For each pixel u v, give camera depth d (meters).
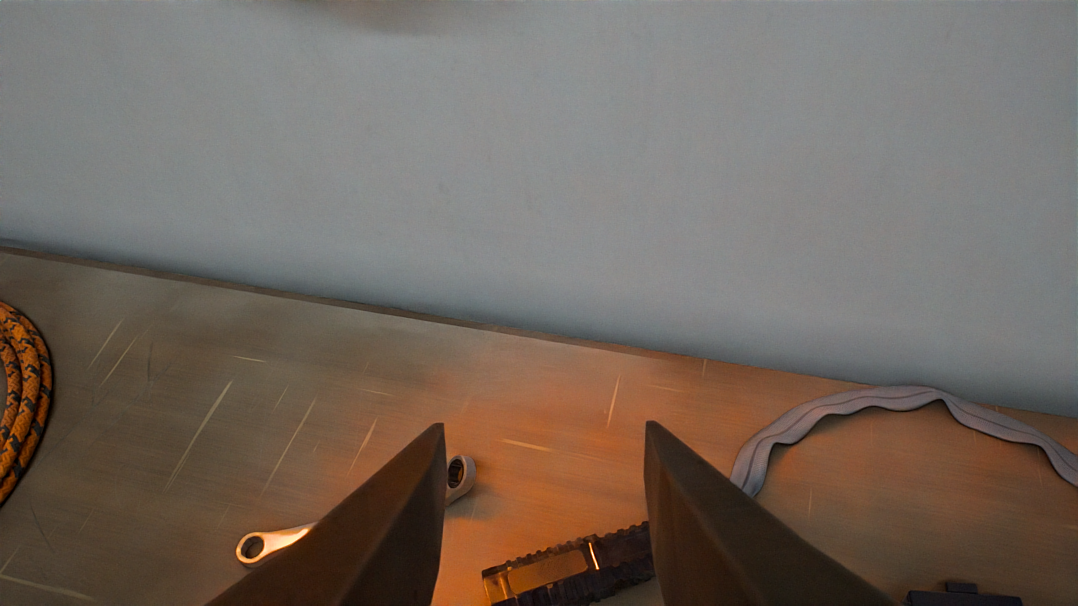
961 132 0.424
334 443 0.569
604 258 0.570
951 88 0.407
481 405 0.580
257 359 0.627
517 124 0.500
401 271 0.646
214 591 0.505
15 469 0.568
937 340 0.543
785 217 0.498
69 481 0.568
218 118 0.569
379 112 0.524
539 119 0.493
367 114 0.528
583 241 0.563
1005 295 0.498
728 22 0.413
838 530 0.495
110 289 0.693
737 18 0.410
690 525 0.097
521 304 0.636
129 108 0.587
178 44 0.527
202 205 0.651
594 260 0.575
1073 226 0.448
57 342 0.657
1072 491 0.499
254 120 0.561
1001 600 0.431
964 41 0.388
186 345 0.643
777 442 0.539
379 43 0.482
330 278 0.680
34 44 0.563
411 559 0.102
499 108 0.495
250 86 0.537
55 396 0.620
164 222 0.684
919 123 0.426
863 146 0.446
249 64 0.523
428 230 0.599
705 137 0.470
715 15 0.412
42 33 0.553
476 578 0.495
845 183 0.468
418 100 0.507
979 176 0.441
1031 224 0.455
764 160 0.471
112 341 0.653
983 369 0.552
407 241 0.615
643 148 0.488
